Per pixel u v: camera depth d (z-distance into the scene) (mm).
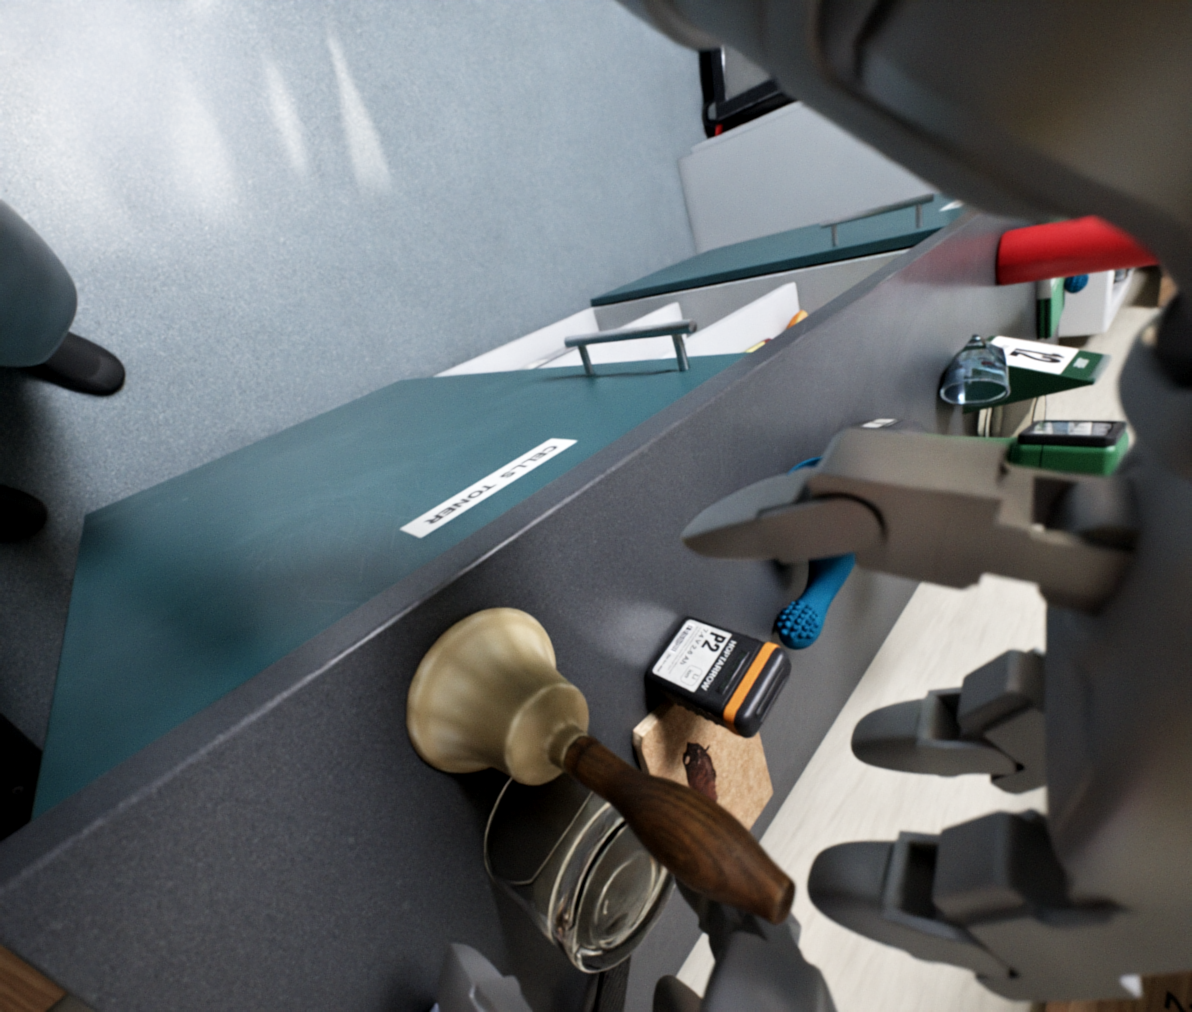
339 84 979
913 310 583
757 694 304
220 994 202
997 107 66
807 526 129
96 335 805
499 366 1165
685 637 355
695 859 161
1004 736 159
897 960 397
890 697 587
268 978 214
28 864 164
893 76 74
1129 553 95
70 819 177
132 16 791
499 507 335
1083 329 1169
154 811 182
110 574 456
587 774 201
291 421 995
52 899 167
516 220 1258
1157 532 87
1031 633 605
